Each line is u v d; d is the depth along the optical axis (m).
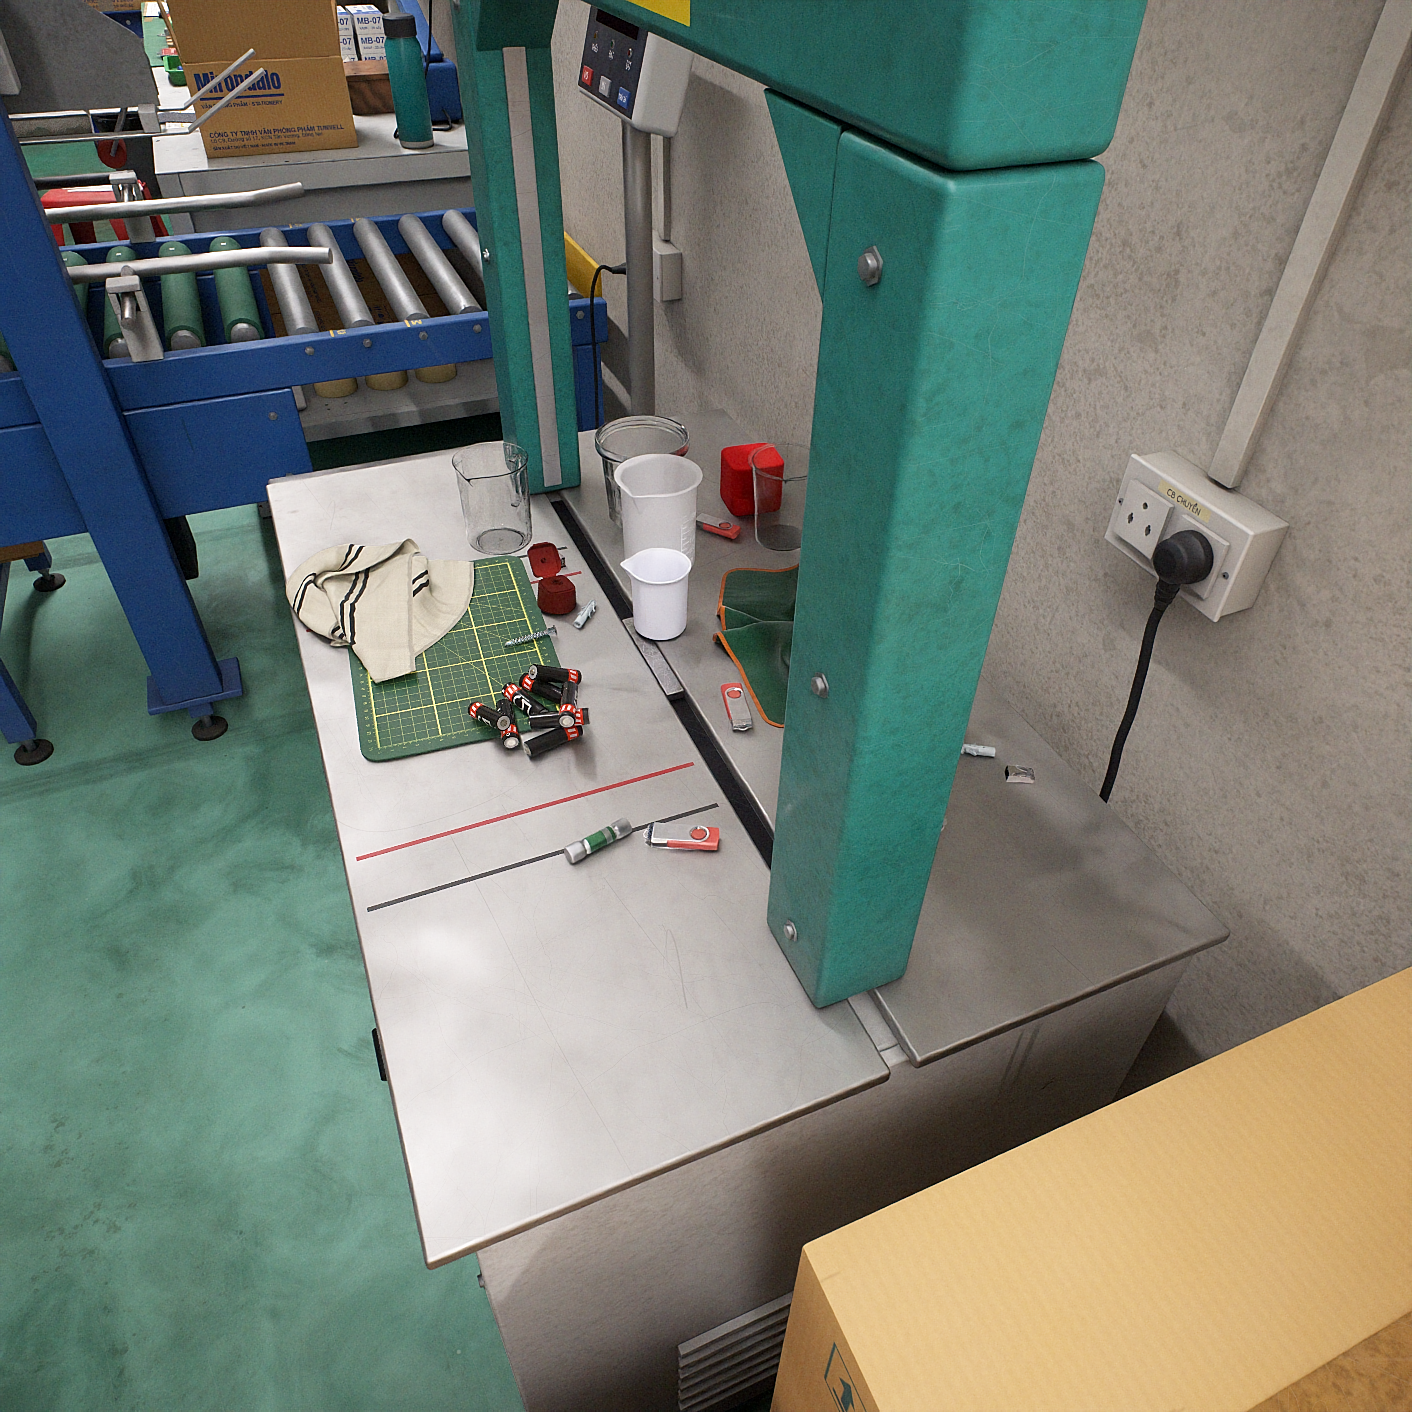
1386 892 0.695
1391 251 0.588
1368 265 0.602
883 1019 0.681
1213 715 0.799
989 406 0.407
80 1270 1.233
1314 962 0.767
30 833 1.746
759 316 1.358
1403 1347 0.428
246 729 1.952
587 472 1.203
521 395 1.079
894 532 0.431
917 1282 0.442
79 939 1.588
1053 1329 0.430
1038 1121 0.848
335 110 2.119
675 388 1.715
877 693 0.490
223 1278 1.230
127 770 1.863
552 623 0.981
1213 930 0.726
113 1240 1.259
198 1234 1.267
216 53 1.984
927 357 0.381
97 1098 1.396
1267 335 0.661
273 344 1.608
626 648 0.954
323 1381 1.152
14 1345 1.172
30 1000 1.506
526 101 0.909
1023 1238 0.457
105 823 1.767
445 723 0.866
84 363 1.461
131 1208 1.288
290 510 1.125
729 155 1.323
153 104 1.571
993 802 0.816
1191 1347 0.426
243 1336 1.184
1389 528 0.630
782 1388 0.563
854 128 0.391
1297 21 0.605
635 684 0.915
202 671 1.834
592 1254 0.654
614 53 1.252
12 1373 1.152
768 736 0.868
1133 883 0.757
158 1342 1.178
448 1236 0.560
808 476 0.488
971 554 0.456
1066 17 0.321
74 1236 1.262
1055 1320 0.433
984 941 0.715
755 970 0.693
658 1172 0.594
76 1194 1.300
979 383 0.398
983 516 0.444
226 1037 1.468
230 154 2.094
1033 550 0.952
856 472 0.444
